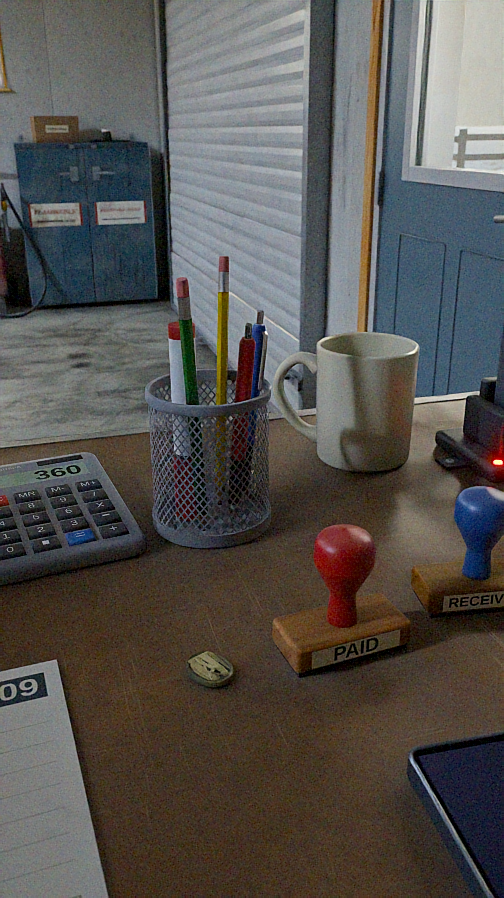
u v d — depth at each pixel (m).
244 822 0.308
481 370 2.025
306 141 2.772
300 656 0.381
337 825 0.306
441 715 0.363
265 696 0.376
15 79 5.471
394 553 0.501
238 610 0.443
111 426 3.425
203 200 4.512
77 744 0.348
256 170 3.475
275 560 0.494
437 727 0.355
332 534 0.382
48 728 0.354
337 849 0.296
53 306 5.794
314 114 2.734
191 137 4.615
